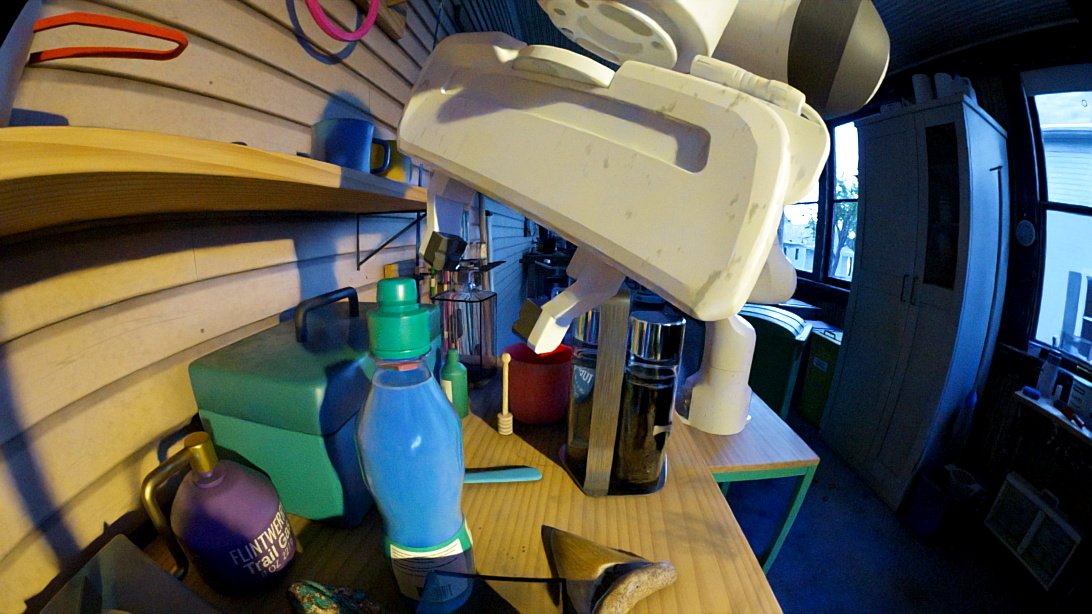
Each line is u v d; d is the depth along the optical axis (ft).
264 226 1.305
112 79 0.359
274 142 1.241
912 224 3.949
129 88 0.441
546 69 0.419
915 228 3.890
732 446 2.259
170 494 0.749
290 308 1.534
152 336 0.749
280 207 1.229
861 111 6.359
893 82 4.770
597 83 0.385
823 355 6.893
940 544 2.852
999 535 1.796
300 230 1.570
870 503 4.279
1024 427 1.818
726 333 2.315
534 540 1.006
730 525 1.033
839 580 3.046
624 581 0.768
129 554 0.376
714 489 1.229
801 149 0.312
